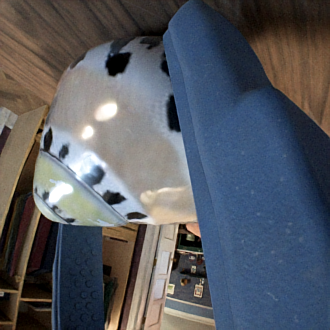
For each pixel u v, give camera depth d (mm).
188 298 6656
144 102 51
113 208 64
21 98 1818
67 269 79
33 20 74
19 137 1890
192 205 65
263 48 72
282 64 76
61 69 100
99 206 62
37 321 1896
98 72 54
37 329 1712
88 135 55
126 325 2458
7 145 1982
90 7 68
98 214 64
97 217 65
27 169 2153
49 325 1830
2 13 70
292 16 58
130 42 57
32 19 73
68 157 58
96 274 83
